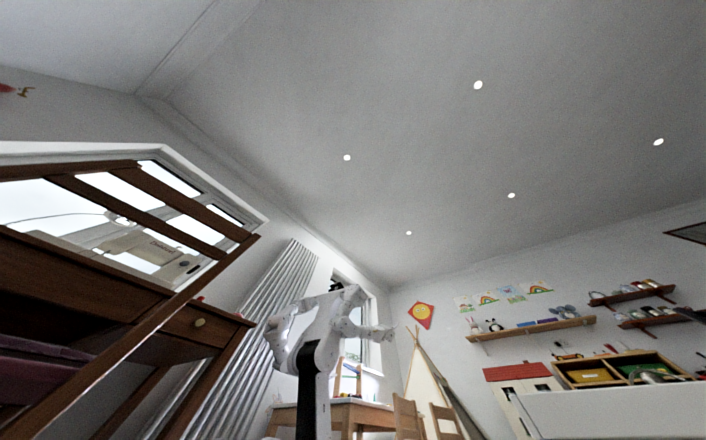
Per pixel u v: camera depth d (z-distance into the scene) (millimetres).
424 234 2691
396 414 831
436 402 1474
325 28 1382
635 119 1743
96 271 534
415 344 2071
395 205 2377
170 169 1604
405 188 2221
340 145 1913
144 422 711
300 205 2388
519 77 1554
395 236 2721
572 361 1500
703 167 2030
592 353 1707
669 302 1745
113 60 1250
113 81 1378
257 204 2016
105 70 1282
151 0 1067
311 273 1984
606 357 1435
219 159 1926
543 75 1545
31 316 631
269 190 2224
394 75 1553
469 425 1528
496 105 1681
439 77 1559
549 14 1329
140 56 1314
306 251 2083
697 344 1487
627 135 1831
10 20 873
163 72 1496
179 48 1388
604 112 1709
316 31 1393
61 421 595
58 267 486
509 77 1555
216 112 1734
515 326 2159
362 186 2209
